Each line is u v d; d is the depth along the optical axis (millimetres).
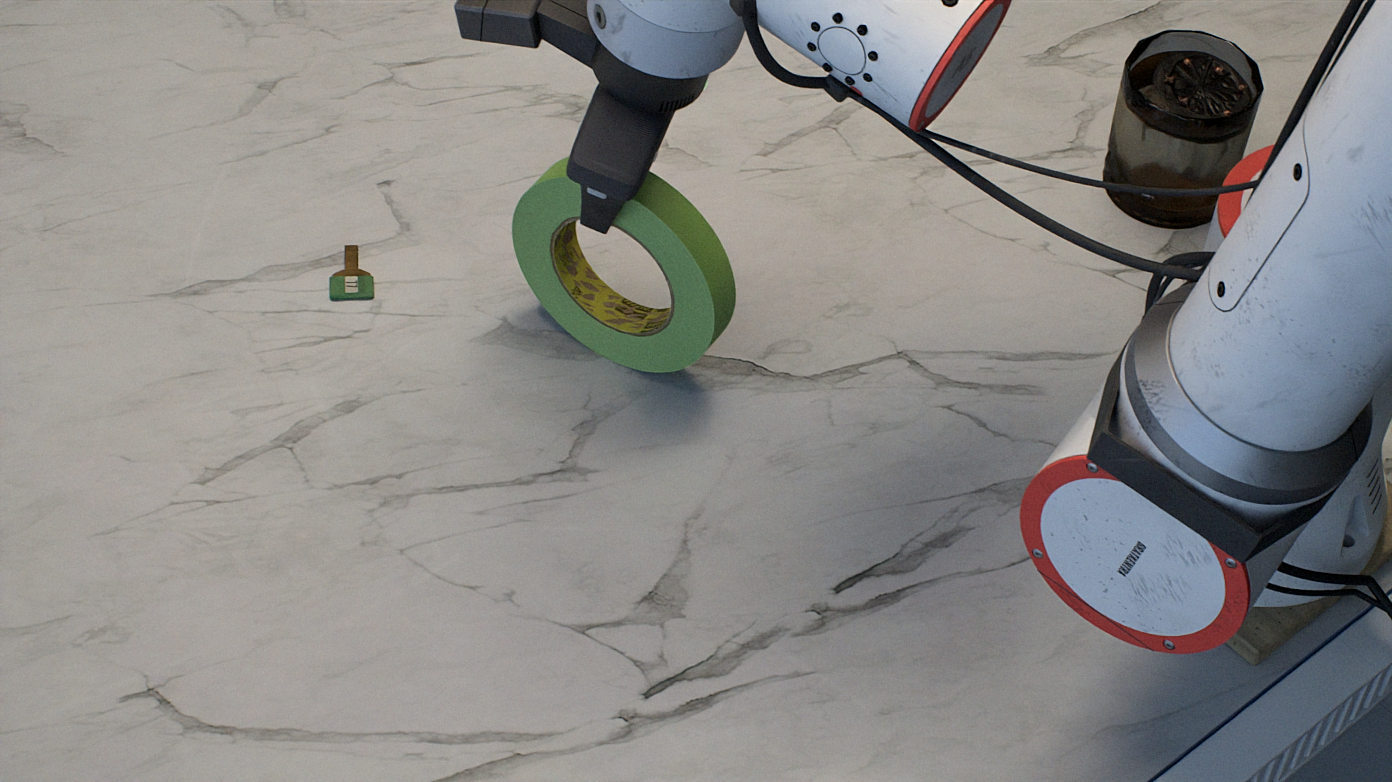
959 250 1599
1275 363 1132
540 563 1420
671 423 1492
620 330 1498
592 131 1339
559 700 1363
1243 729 1386
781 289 1567
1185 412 1177
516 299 1546
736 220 1602
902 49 1205
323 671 1364
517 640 1386
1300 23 1763
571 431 1483
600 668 1378
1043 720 1377
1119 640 1415
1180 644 1258
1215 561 1208
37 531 1409
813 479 1473
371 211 1584
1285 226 1092
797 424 1498
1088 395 1529
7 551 1399
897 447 1493
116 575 1394
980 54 1266
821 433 1495
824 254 1589
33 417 1461
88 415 1464
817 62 1241
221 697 1349
